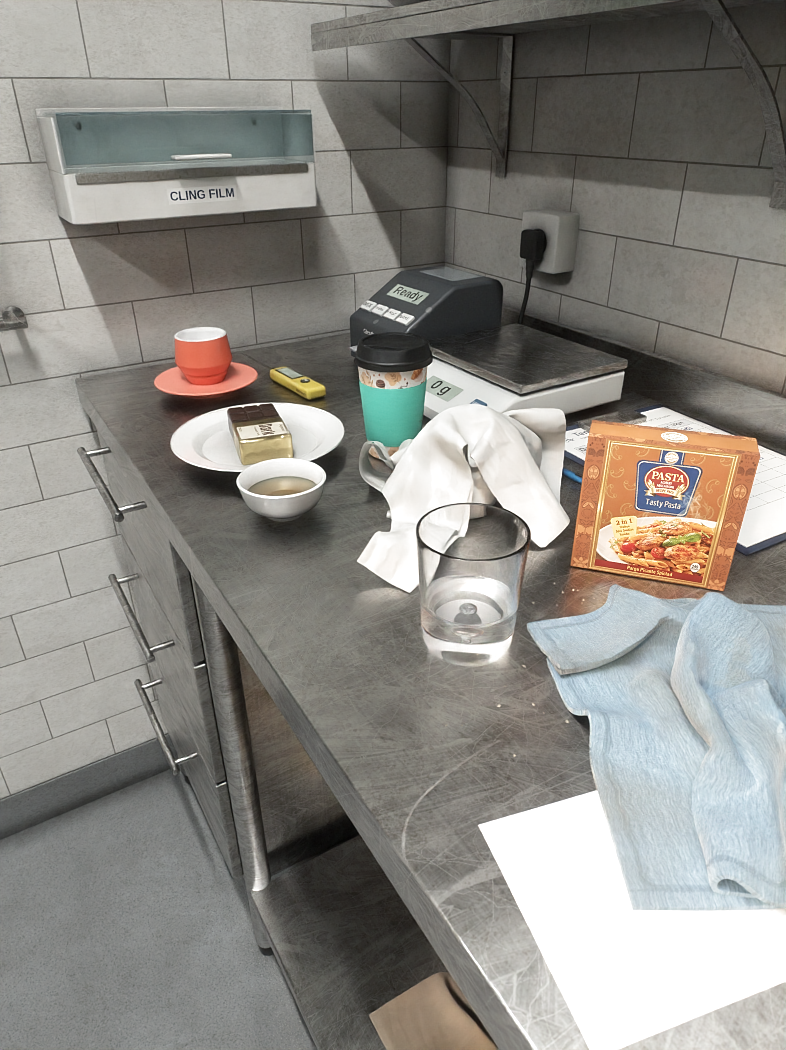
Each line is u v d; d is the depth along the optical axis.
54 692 1.370
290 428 0.932
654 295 1.011
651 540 0.621
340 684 0.527
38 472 1.181
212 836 1.448
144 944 1.262
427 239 1.368
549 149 1.105
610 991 0.343
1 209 1.004
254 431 0.845
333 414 0.988
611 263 1.061
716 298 0.930
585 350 1.013
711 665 0.497
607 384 0.973
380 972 1.036
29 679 1.331
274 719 1.045
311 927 1.093
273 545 0.695
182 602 0.896
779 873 0.379
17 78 0.952
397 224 1.323
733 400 0.921
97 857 1.409
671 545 0.617
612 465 0.600
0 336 1.069
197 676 0.957
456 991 1.011
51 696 1.370
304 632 0.580
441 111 1.274
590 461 0.604
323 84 1.153
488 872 0.397
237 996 1.187
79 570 1.291
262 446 0.832
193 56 1.044
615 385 0.982
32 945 1.262
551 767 0.460
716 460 0.570
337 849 1.207
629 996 0.341
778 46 0.787
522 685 0.525
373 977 1.030
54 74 0.970
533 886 0.390
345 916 1.108
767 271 0.864
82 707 1.416
